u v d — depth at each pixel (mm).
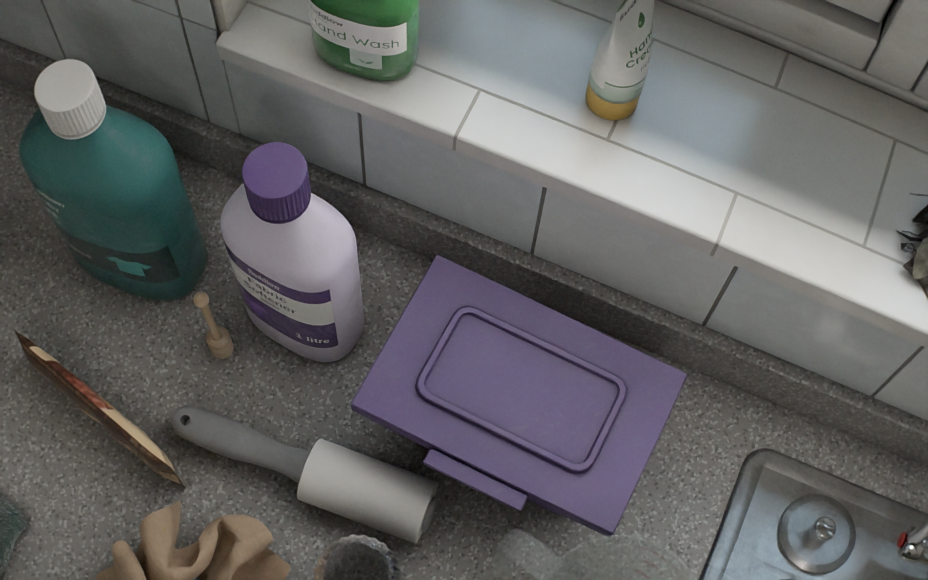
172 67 964
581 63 882
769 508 963
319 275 851
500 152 849
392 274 1040
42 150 844
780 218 835
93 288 1025
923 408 920
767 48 895
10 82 1105
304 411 987
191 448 970
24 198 1058
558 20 897
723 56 890
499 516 957
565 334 909
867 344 873
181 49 930
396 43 823
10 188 1062
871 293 814
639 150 853
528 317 914
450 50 882
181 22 895
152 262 946
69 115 789
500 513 958
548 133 856
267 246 843
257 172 790
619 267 938
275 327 968
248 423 981
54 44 1019
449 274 926
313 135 965
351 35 820
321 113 927
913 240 826
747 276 865
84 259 986
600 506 856
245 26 886
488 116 860
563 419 881
